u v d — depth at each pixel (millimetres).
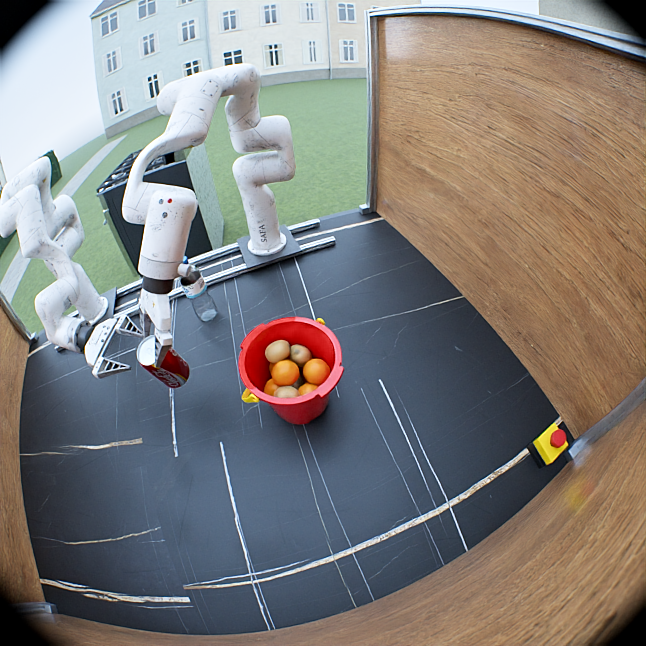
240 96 544
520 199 516
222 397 665
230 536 465
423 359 707
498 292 691
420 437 587
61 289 481
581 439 472
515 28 235
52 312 451
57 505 427
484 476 515
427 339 743
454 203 722
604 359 415
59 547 337
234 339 770
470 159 597
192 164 1613
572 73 209
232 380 693
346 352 731
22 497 388
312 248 982
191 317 827
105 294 887
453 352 714
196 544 447
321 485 536
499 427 579
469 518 463
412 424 607
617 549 72
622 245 310
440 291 847
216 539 459
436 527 462
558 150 363
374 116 839
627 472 167
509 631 81
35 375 696
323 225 1083
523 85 340
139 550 414
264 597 381
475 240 705
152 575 378
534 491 469
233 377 699
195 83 396
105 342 516
